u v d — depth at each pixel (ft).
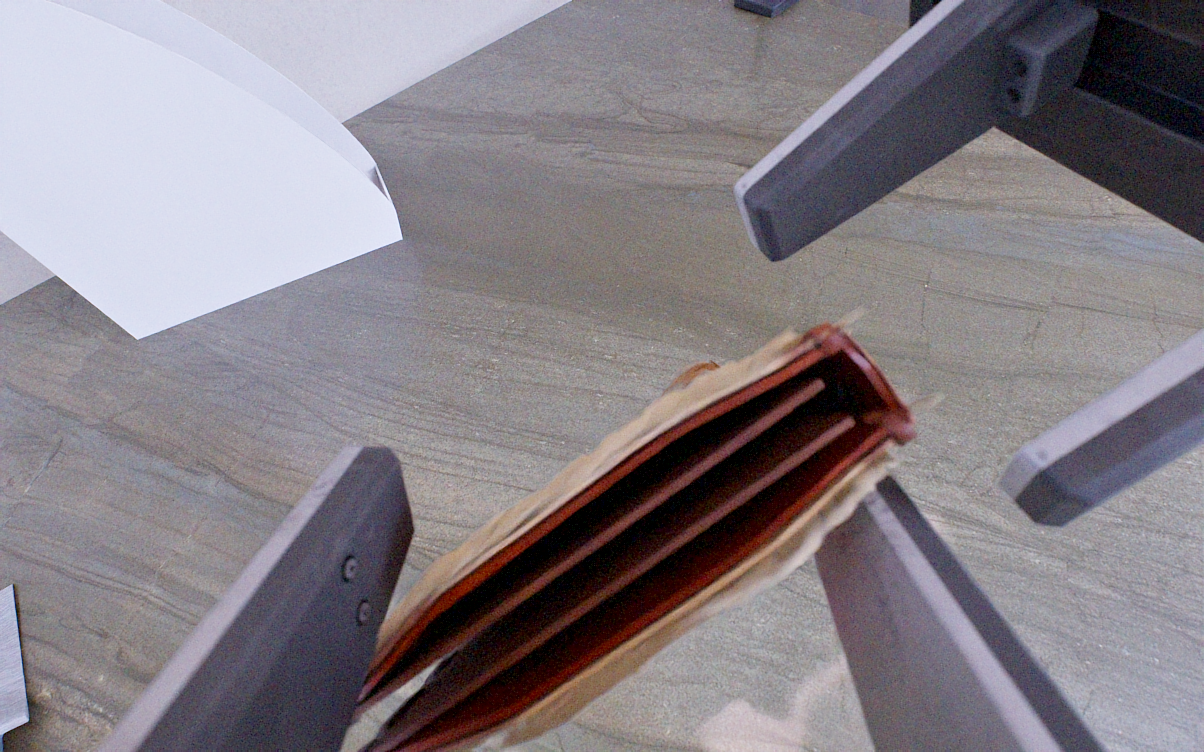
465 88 2.219
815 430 0.273
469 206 1.806
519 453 1.289
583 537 0.305
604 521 0.309
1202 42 0.272
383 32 2.376
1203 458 1.138
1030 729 0.167
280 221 1.537
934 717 0.206
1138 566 1.038
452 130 2.061
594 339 1.455
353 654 0.254
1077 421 0.228
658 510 0.377
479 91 2.197
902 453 1.203
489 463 1.282
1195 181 0.318
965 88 0.339
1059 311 1.369
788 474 0.304
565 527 0.485
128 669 1.103
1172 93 0.319
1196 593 1.005
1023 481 0.250
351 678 0.252
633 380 1.372
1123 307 1.358
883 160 0.355
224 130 1.320
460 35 2.613
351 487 0.271
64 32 1.083
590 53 2.282
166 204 1.382
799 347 0.257
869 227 1.588
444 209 1.809
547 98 2.123
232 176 1.401
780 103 1.964
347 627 0.247
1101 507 1.103
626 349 1.427
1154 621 0.987
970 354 1.325
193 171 1.355
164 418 1.441
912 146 0.357
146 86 1.197
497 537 0.266
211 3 1.941
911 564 0.228
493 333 1.498
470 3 2.559
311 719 0.218
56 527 1.294
